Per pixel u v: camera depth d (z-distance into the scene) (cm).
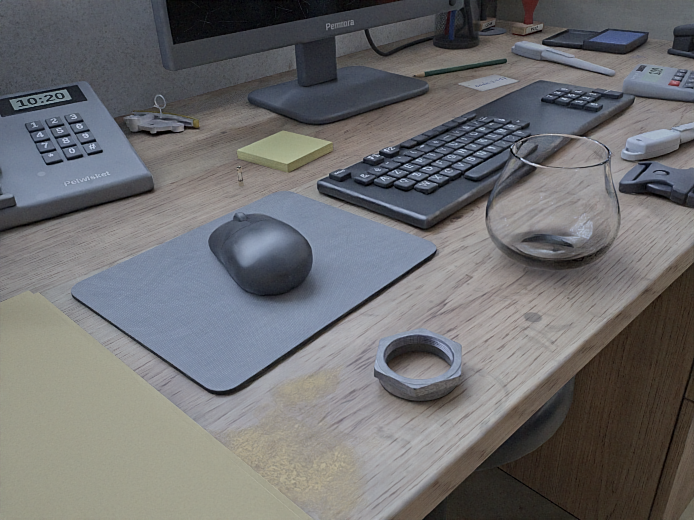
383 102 86.2
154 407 37.6
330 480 33.2
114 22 85.8
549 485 114.9
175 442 35.2
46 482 33.2
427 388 37.2
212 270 51.1
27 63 80.1
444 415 36.9
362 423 36.6
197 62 75.4
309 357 41.9
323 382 39.7
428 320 44.8
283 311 45.8
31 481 33.3
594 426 102.3
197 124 81.8
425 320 44.9
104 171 64.4
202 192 65.2
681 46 102.5
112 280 50.5
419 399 37.7
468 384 39.1
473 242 54.0
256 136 78.9
